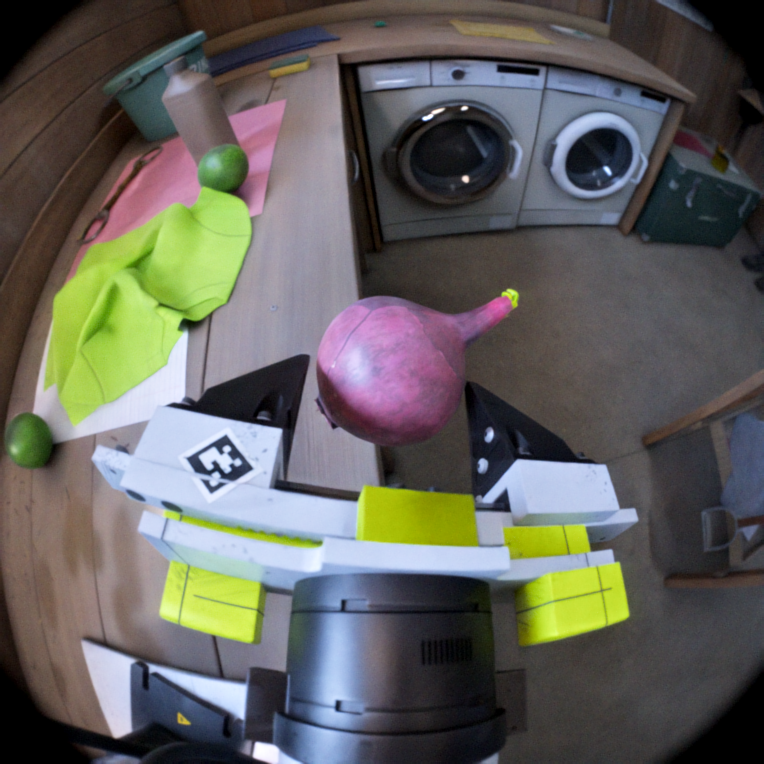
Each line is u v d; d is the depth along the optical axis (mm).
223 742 150
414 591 70
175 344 320
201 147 391
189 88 297
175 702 166
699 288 1282
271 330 313
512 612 909
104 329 321
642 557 901
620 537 948
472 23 760
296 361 154
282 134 463
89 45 341
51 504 263
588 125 900
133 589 227
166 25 627
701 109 1048
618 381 1163
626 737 563
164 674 185
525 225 1492
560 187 1220
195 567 88
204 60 480
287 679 62
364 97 857
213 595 83
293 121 480
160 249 351
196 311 329
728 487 646
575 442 1101
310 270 335
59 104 347
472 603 74
